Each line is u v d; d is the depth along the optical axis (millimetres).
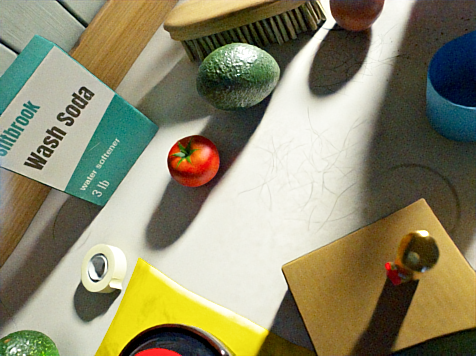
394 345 200
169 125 424
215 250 329
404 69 317
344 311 220
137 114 392
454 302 196
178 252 346
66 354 357
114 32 461
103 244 369
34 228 464
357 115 320
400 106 305
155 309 330
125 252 376
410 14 337
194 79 437
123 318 342
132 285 353
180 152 338
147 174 407
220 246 328
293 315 276
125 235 385
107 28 450
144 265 356
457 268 202
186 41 449
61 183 356
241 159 357
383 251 225
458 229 247
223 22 372
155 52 496
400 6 346
